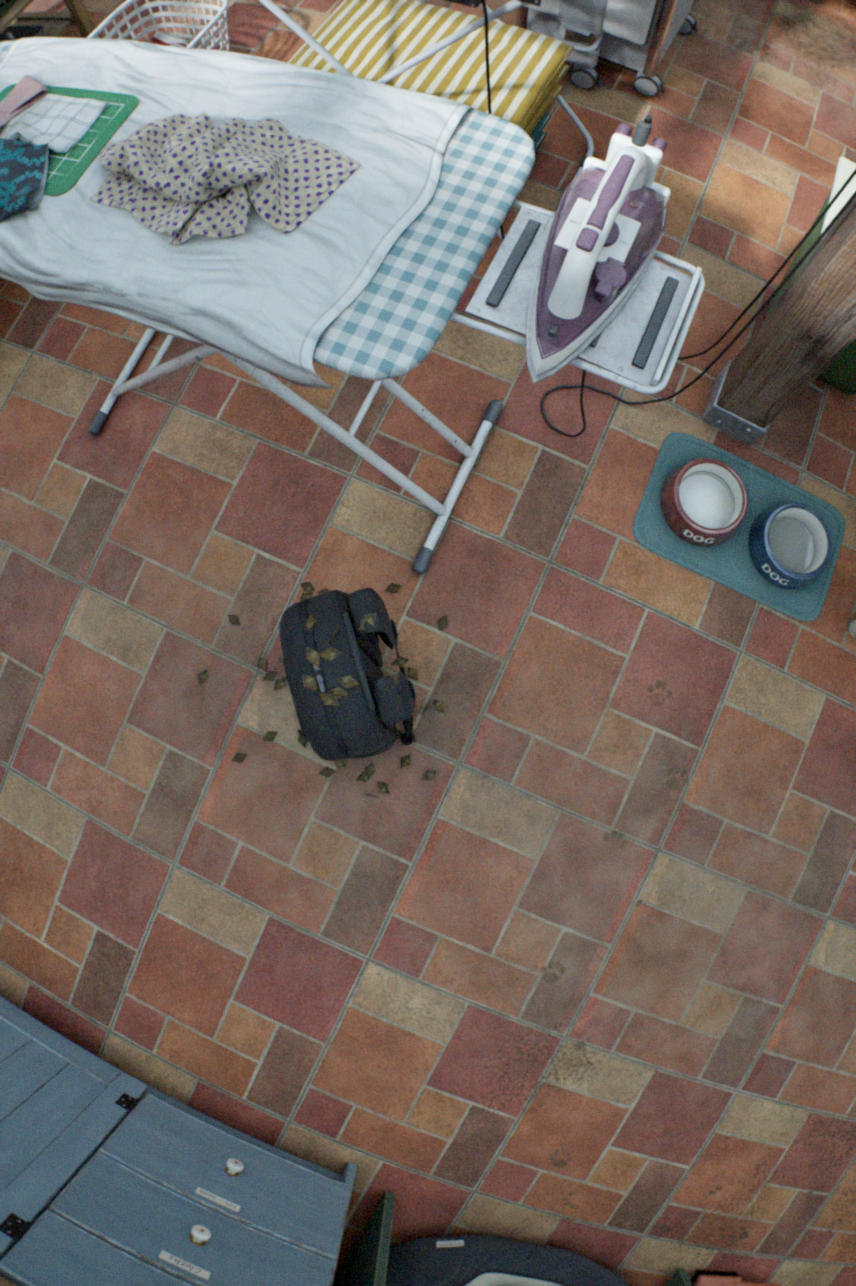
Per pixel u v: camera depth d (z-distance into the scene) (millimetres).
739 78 1835
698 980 1576
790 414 1711
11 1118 1090
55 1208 915
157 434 1710
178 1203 1096
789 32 1869
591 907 1597
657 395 1715
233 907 1597
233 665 1652
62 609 1666
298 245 779
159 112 806
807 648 1653
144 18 1701
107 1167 1099
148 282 770
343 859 1609
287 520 1684
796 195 1784
